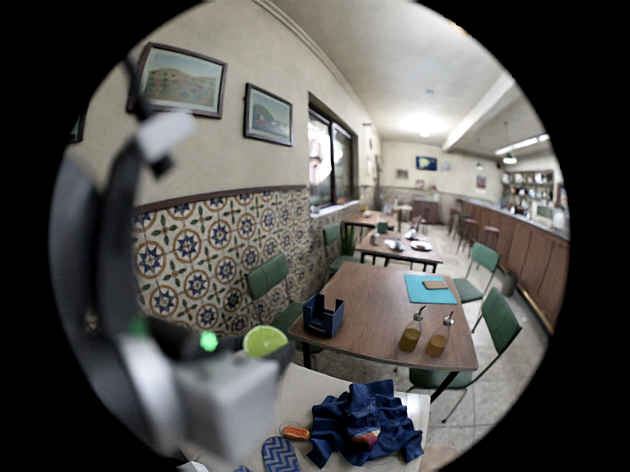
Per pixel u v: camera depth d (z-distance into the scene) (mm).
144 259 537
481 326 1181
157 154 53
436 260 1124
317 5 600
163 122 51
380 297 786
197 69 495
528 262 1249
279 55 932
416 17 500
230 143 842
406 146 5683
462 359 365
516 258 1590
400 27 714
